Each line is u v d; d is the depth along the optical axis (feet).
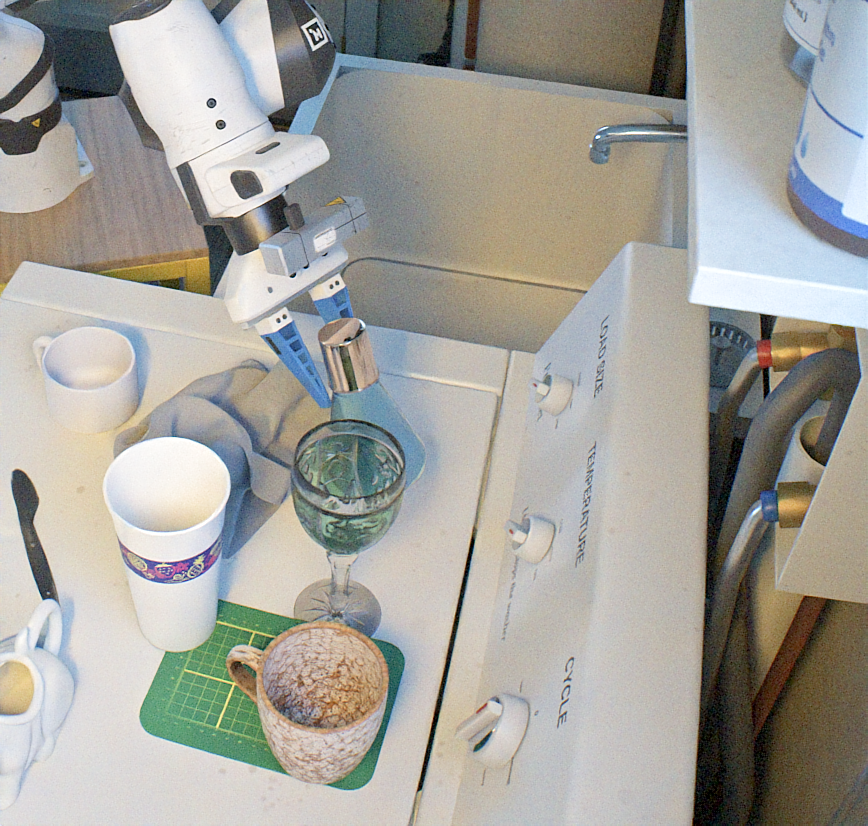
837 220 1.460
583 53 7.200
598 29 7.104
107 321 4.192
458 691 2.997
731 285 1.476
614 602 2.628
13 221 5.519
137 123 3.480
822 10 1.706
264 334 3.289
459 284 6.135
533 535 3.056
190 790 2.795
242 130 3.242
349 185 6.113
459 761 2.832
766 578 2.944
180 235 5.407
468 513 3.467
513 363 3.967
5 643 3.155
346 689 2.890
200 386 3.694
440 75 5.776
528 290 6.064
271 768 2.830
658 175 5.514
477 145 5.859
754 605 3.007
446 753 2.853
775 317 4.481
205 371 3.984
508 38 7.397
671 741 2.330
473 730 2.675
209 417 3.530
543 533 3.061
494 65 7.567
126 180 5.746
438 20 9.495
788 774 2.975
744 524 2.621
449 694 2.993
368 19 9.613
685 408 3.098
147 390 3.922
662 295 3.458
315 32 3.535
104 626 3.197
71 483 3.613
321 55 3.546
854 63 1.376
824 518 2.374
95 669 3.086
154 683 3.040
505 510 3.476
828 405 2.944
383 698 2.639
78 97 10.928
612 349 3.349
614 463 2.968
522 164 5.833
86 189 5.698
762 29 1.940
